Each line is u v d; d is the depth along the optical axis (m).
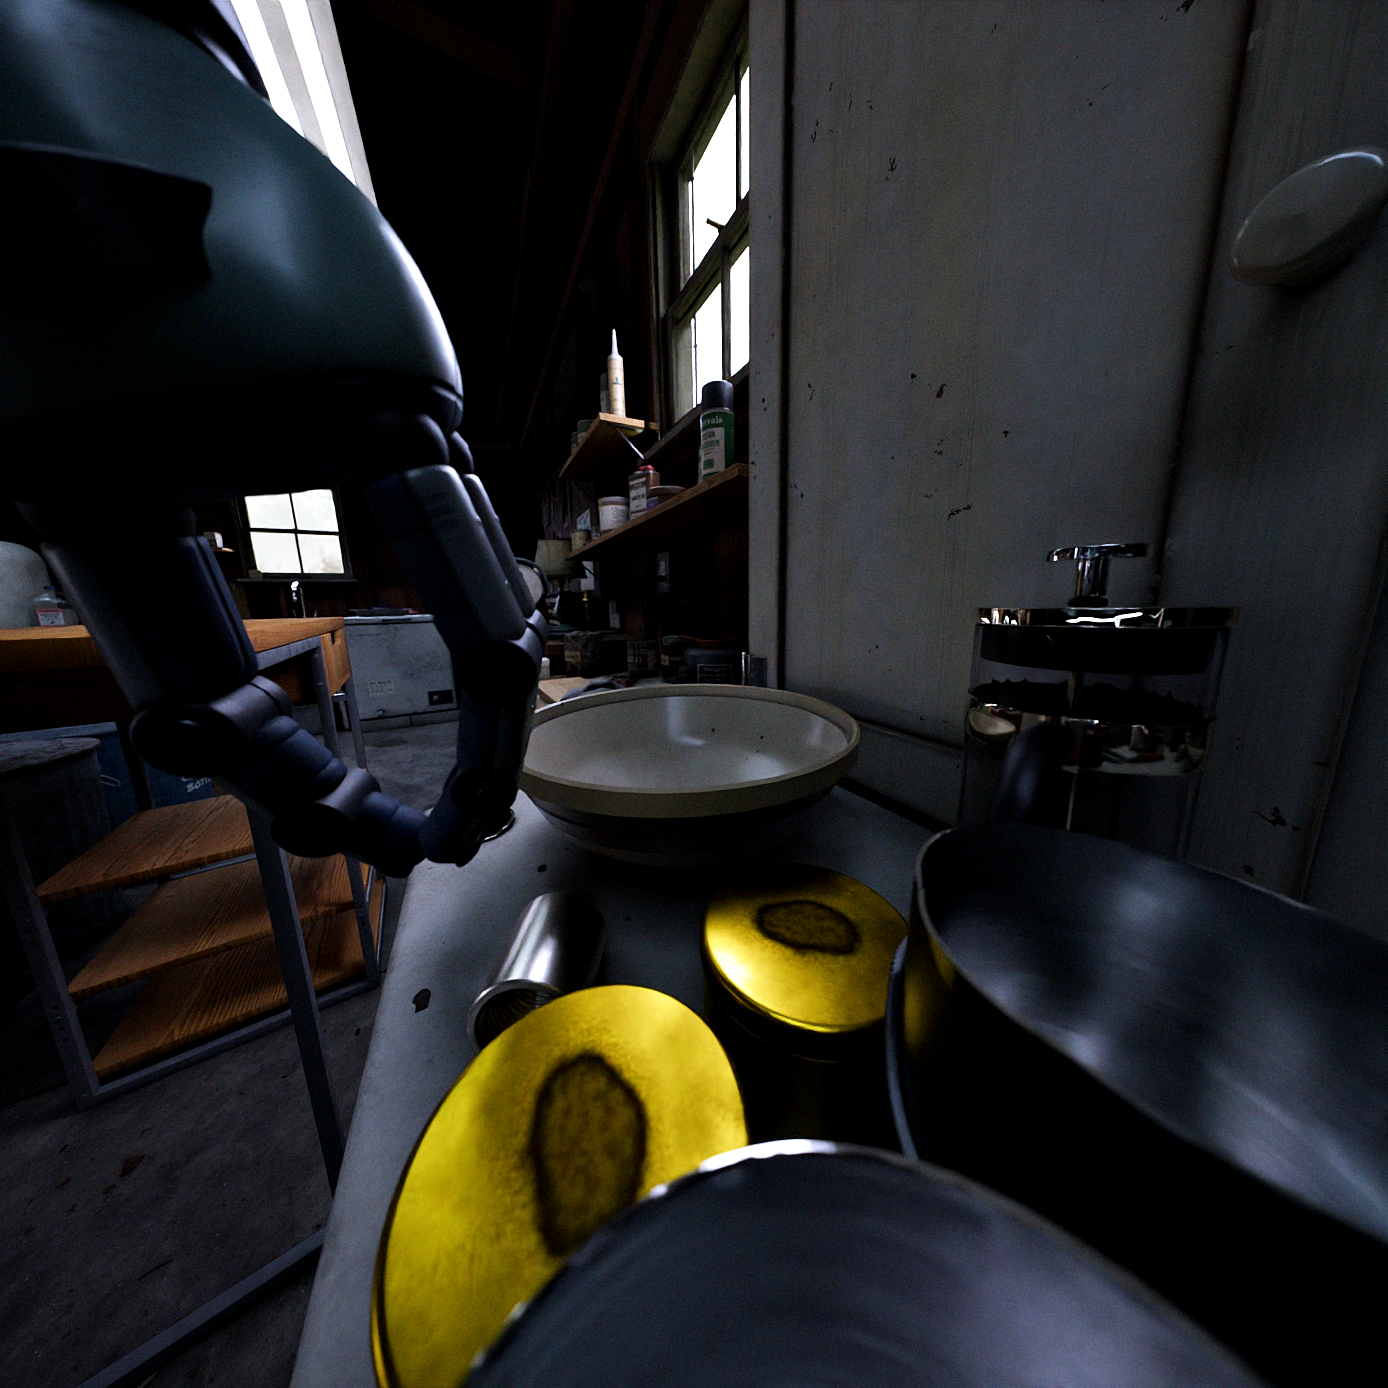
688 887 0.243
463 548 0.089
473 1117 0.094
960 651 0.267
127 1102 0.880
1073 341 0.205
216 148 0.062
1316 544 0.148
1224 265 0.159
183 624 0.091
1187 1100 0.096
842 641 0.352
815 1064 0.113
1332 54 0.137
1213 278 0.162
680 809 0.175
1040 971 0.111
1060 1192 0.052
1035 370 0.219
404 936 0.212
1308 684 0.152
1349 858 0.159
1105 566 0.155
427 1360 0.064
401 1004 0.175
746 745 0.364
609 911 0.225
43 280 0.057
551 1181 0.083
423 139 2.235
